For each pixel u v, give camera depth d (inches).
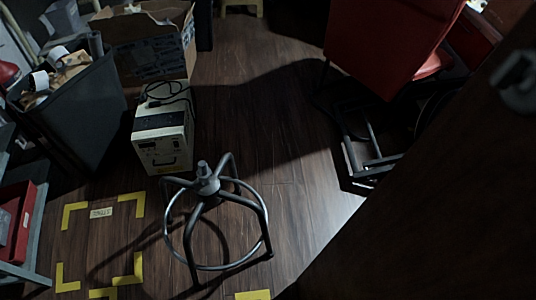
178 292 37.34
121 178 39.34
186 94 33.25
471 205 8.13
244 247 39.96
